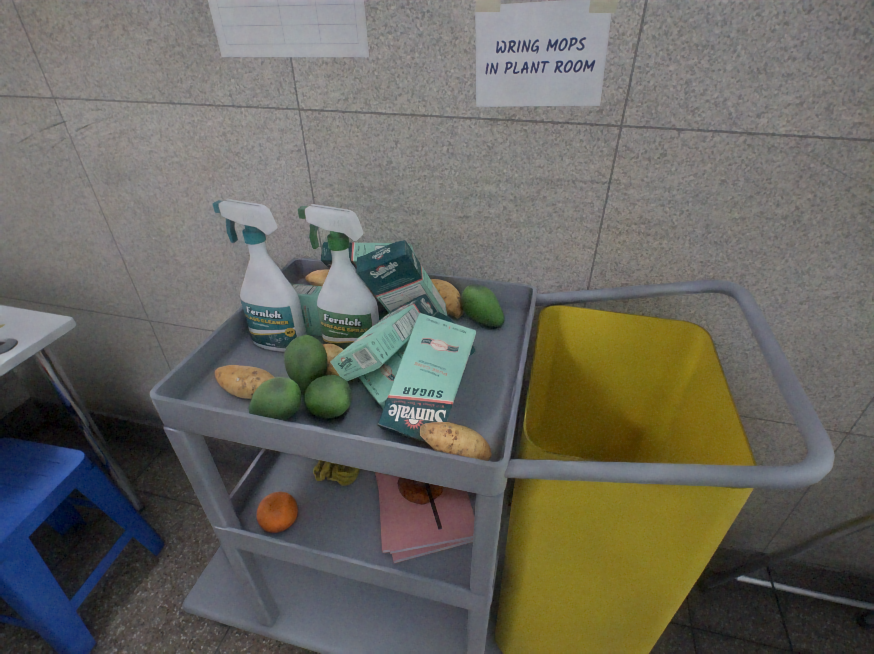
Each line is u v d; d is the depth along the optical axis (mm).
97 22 924
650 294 868
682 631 1255
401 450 617
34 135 1116
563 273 983
